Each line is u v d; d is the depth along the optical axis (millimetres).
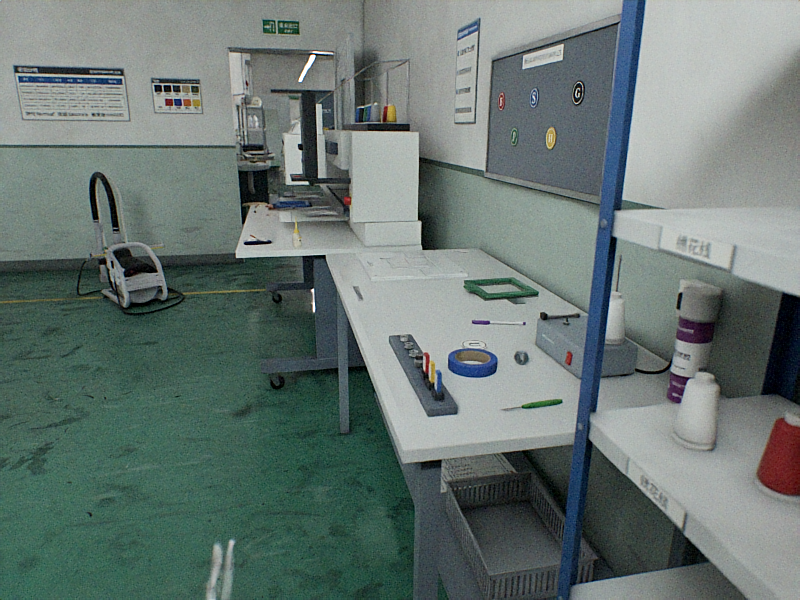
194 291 4903
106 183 4586
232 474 2327
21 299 4630
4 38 4951
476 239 2647
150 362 3422
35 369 3308
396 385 1203
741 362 1136
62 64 5096
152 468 2363
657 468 794
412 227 2921
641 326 1450
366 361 1352
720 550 654
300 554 1895
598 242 862
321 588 1756
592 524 1741
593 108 1577
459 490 1913
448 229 3083
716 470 791
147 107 5335
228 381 3177
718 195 1173
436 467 1021
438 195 3243
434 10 3132
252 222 3609
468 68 2615
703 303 1056
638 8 777
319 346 3042
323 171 3226
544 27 1882
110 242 5605
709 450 840
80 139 5295
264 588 1754
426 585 1094
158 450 2494
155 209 5605
